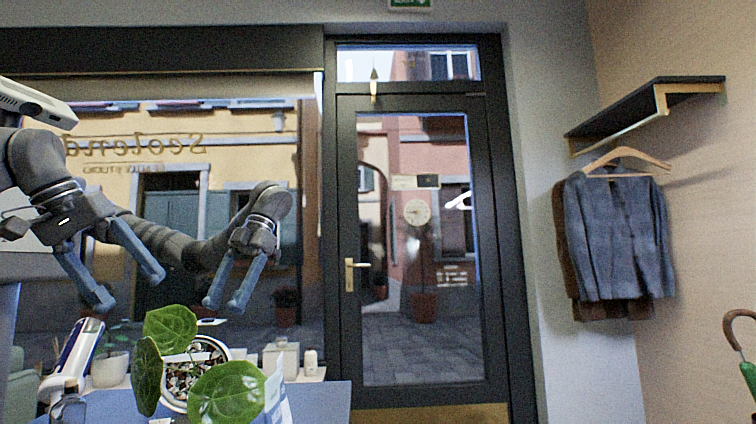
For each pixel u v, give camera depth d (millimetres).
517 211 2245
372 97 2352
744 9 1406
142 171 2251
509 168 2289
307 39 2282
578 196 1788
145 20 2253
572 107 2242
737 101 1443
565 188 1796
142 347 531
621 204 1765
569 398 1960
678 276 1731
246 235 740
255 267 710
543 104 2239
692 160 1644
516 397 2066
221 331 1908
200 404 536
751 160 1397
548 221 2118
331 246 2176
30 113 819
